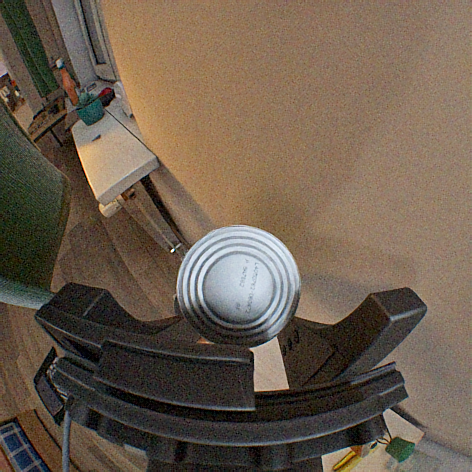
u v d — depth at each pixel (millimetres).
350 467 120
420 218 50
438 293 55
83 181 1351
